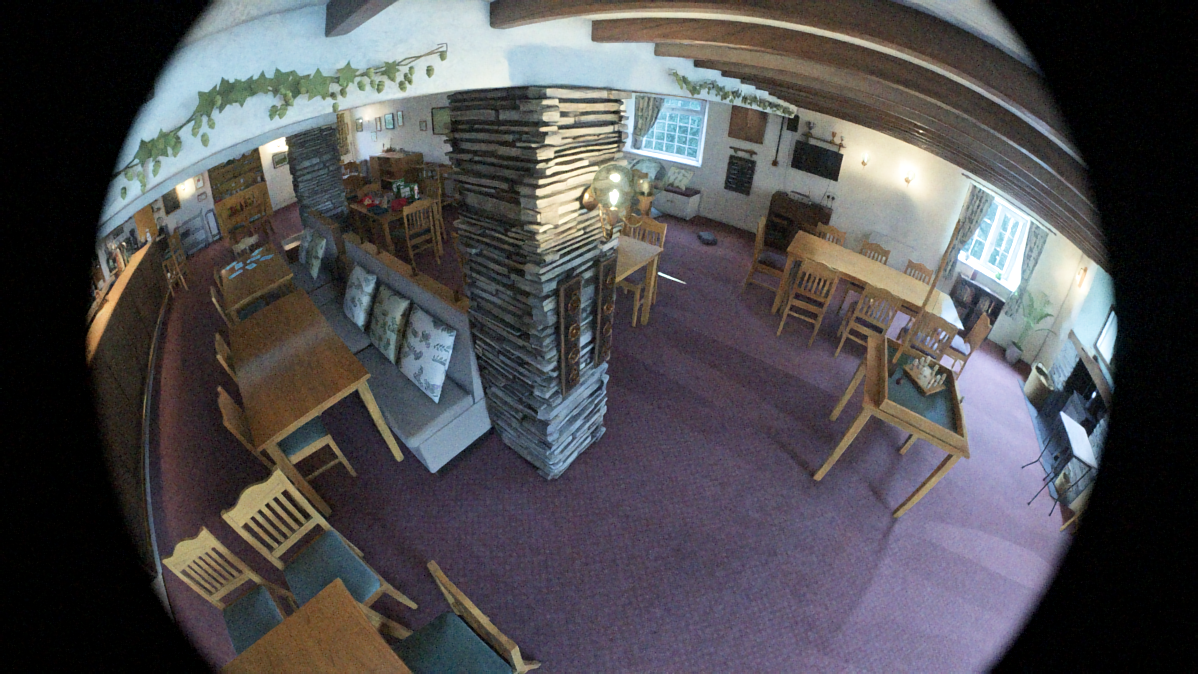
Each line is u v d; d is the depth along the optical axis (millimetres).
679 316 3509
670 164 5874
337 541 1193
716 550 1739
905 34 300
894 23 301
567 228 1275
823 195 4612
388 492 1873
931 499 1829
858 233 4528
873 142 3762
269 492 992
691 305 3680
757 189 5208
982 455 2052
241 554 1256
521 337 1517
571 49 982
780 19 432
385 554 1565
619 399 2623
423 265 4147
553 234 1234
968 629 953
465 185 1273
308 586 978
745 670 1190
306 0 326
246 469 1734
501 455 2185
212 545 730
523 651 1280
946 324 2213
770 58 1064
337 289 2825
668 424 2456
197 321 3012
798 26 632
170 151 274
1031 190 965
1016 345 3056
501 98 1001
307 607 733
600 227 1463
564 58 981
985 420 2379
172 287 3760
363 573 1110
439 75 707
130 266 2169
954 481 1908
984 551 1357
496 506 1903
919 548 1554
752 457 2241
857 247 4634
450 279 3885
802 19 395
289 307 2067
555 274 1325
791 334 3376
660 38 899
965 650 842
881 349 1994
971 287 3579
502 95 970
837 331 3472
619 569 1658
